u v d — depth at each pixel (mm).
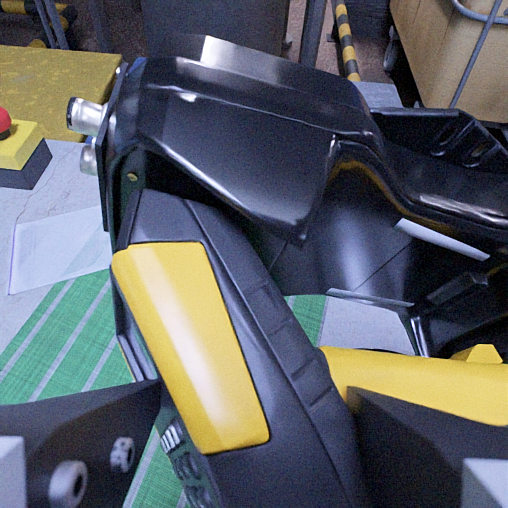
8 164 435
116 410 73
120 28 2523
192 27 1362
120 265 90
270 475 78
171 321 84
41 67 968
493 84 1426
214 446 76
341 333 374
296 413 84
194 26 1357
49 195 465
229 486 76
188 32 1380
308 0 1969
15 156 429
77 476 53
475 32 1291
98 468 65
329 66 2373
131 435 81
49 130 812
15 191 465
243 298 93
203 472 82
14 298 376
